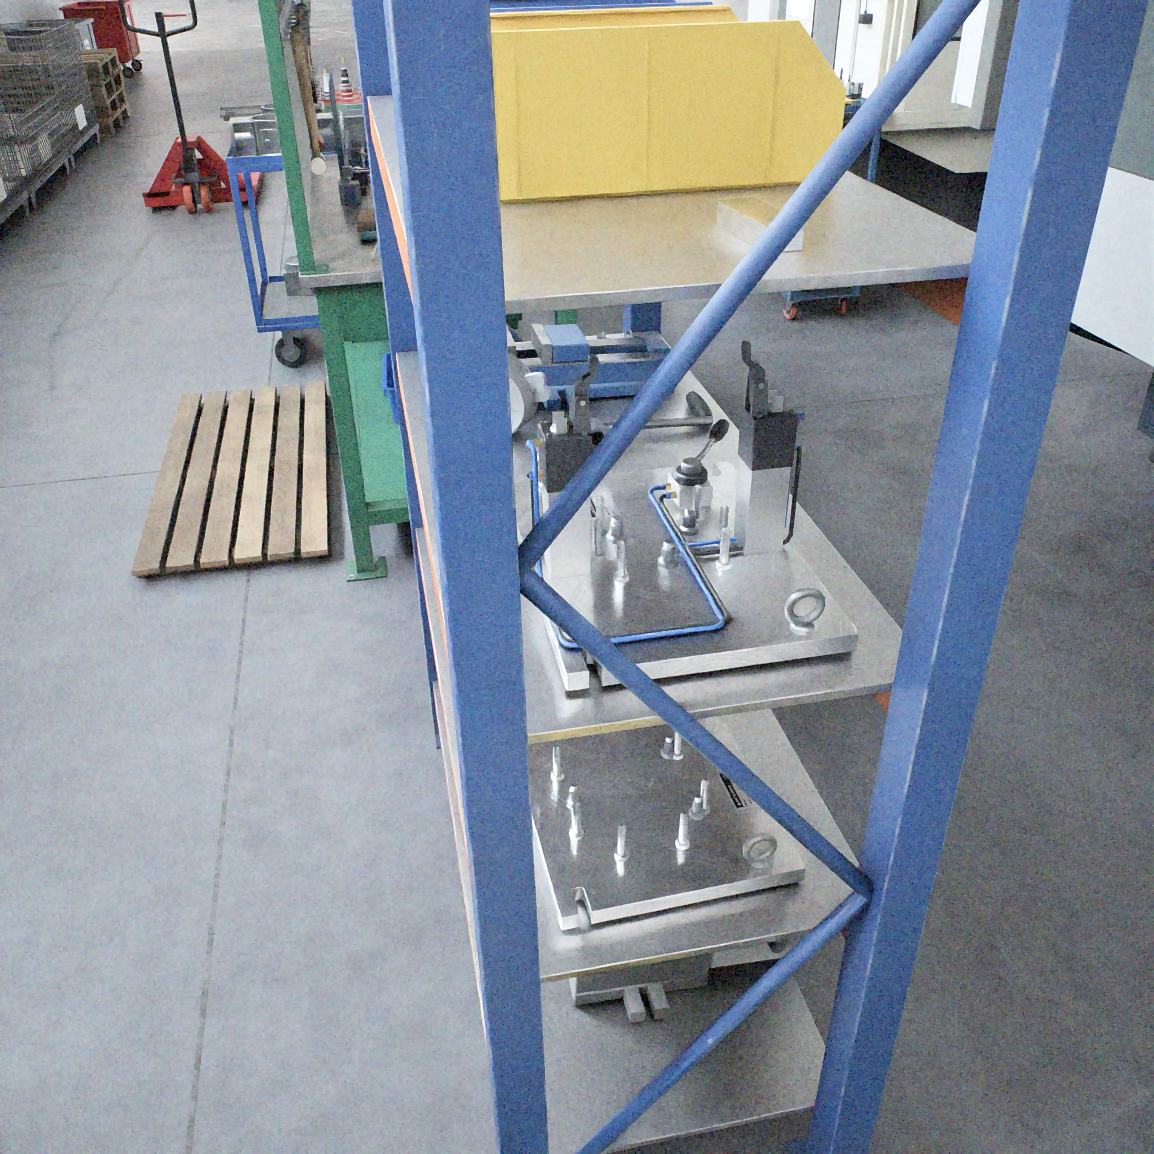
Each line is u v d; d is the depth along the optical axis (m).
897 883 1.142
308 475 3.372
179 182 6.477
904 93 0.718
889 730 1.083
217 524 3.110
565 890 1.270
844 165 0.736
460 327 0.722
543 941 1.242
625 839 1.296
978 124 3.077
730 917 1.266
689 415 1.632
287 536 3.043
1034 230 0.769
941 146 4.562
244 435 3.643
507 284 0.809
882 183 5.591
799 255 0.863
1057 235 0.774
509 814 0.972
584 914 1.274
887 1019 1.278
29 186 6.697
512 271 0.838
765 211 0.899
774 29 0.994
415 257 0.691
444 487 0.783
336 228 2.843
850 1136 1.409
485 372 0.742
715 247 0.887
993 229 0.801
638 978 1.588
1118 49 0.711
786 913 1.270
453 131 0.655
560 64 0.973
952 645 0.971
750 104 1.026
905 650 1.027
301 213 2.422
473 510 0.798
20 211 6.588
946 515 0.920
